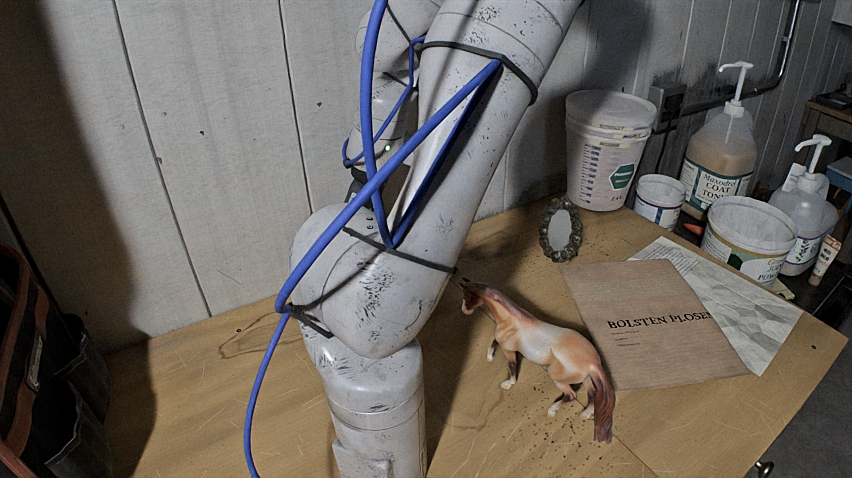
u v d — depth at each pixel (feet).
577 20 2.786
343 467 1.496
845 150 7.738
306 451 1.748
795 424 4.677
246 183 2.187
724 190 3.366
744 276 2.556
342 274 0.996
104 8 1.529
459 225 1.059
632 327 2.235
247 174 2.169
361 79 0.687
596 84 3.149
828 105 5.456
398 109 1.894
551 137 3.155
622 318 2.294
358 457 1.404
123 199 1.903
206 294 2.340
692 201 3.610
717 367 1.990
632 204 4.145
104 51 1.601
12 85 1.461
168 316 2.275
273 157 2.199
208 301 2.364
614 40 3.041
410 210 0.935
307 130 2.227
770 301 2.356
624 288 2.486
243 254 2.352
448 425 1.843
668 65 3.498
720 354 2.053
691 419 1.790
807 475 4.125
